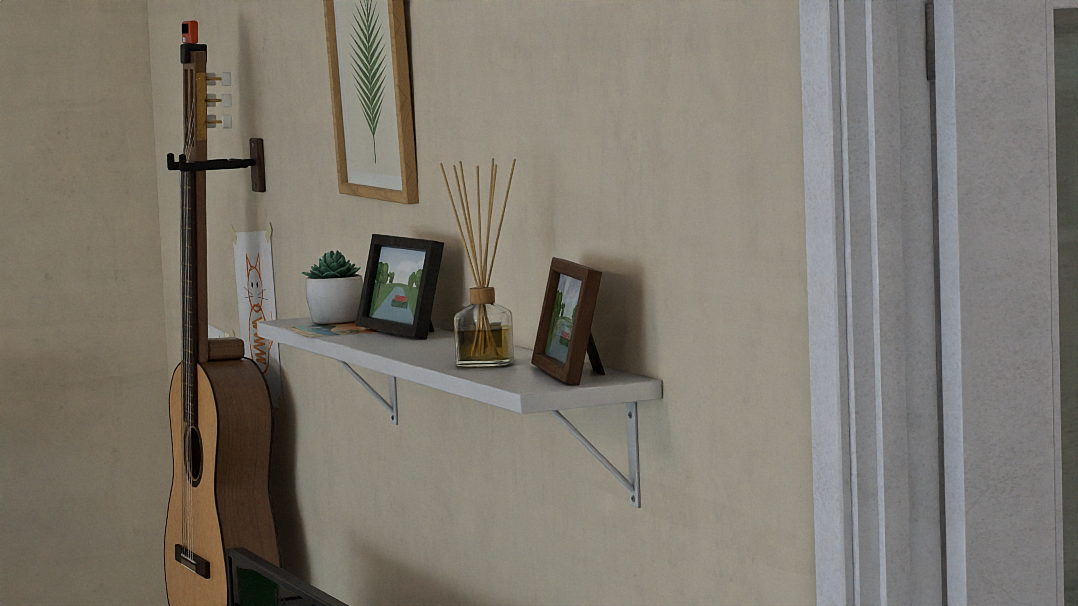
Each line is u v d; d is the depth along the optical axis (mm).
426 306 3339
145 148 4718
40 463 4683
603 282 2981
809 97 2481
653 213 2846
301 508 4097
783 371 2602
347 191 3719
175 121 4587
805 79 2486
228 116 4069
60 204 4659
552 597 3194
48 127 4638
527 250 3177
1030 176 2494
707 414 2765
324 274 3555
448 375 2976
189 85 4081
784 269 2583
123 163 4703
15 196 4623
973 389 2486
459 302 3400
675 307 2814
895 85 2455
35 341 4660
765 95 2589
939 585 2539
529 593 3261
